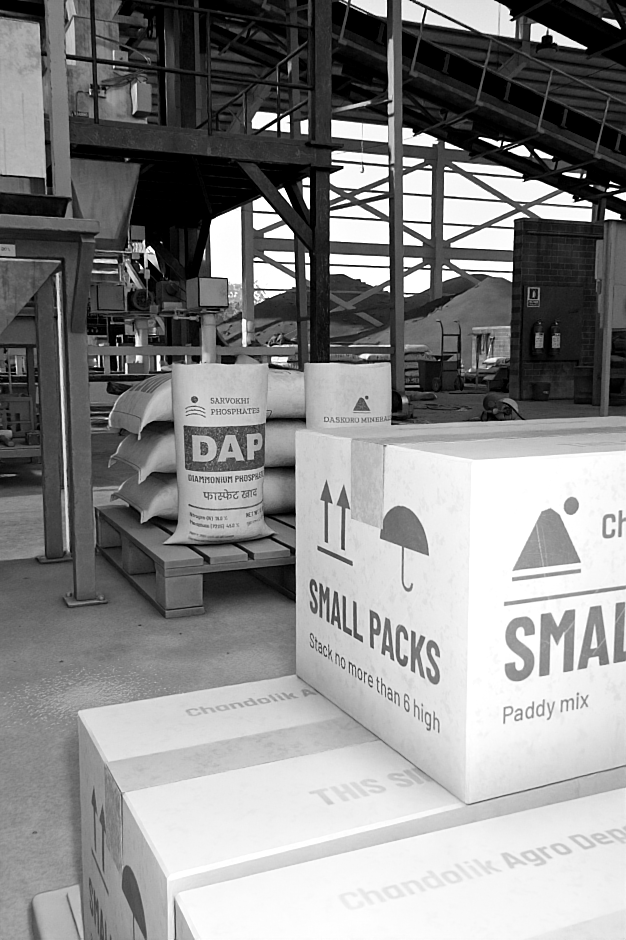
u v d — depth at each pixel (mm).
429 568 597
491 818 591
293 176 8307
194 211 10549
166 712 727
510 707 581
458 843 533
